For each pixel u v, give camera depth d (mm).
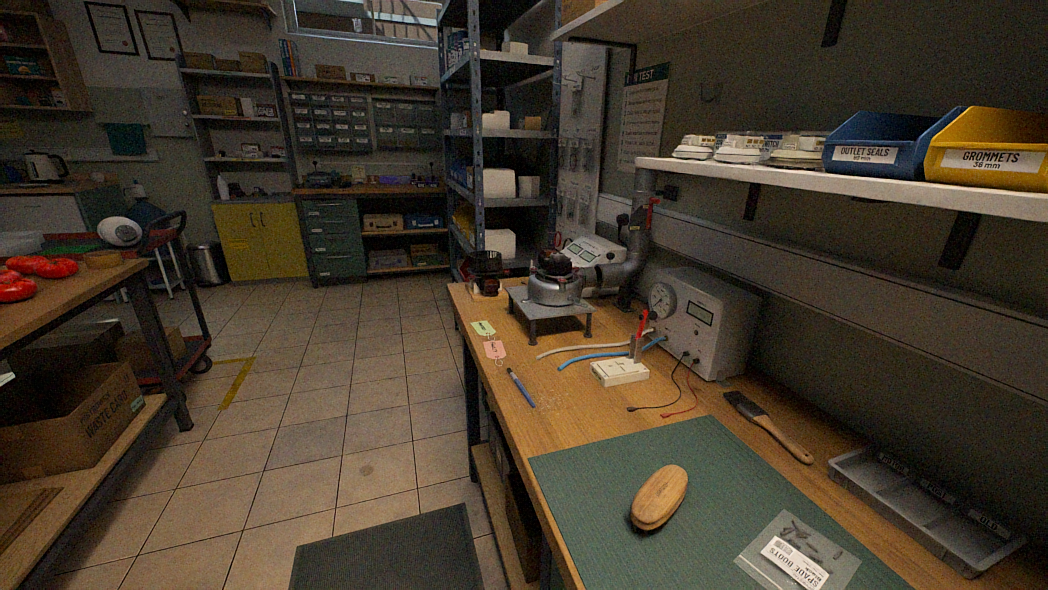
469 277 1252
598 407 784
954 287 595
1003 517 571
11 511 1254
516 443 684
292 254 3765
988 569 501
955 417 610
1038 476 534
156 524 1480
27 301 1254
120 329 2121
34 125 3153
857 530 548
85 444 1428
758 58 860
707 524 546
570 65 1616
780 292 824
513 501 1190
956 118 415
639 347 886
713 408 792
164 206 3611
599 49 1396
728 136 691
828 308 735
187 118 3396
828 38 713
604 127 1484
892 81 640
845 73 703
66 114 3192
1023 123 454
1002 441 564
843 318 712
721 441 700
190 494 1606
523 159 2389
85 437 1432
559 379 871
